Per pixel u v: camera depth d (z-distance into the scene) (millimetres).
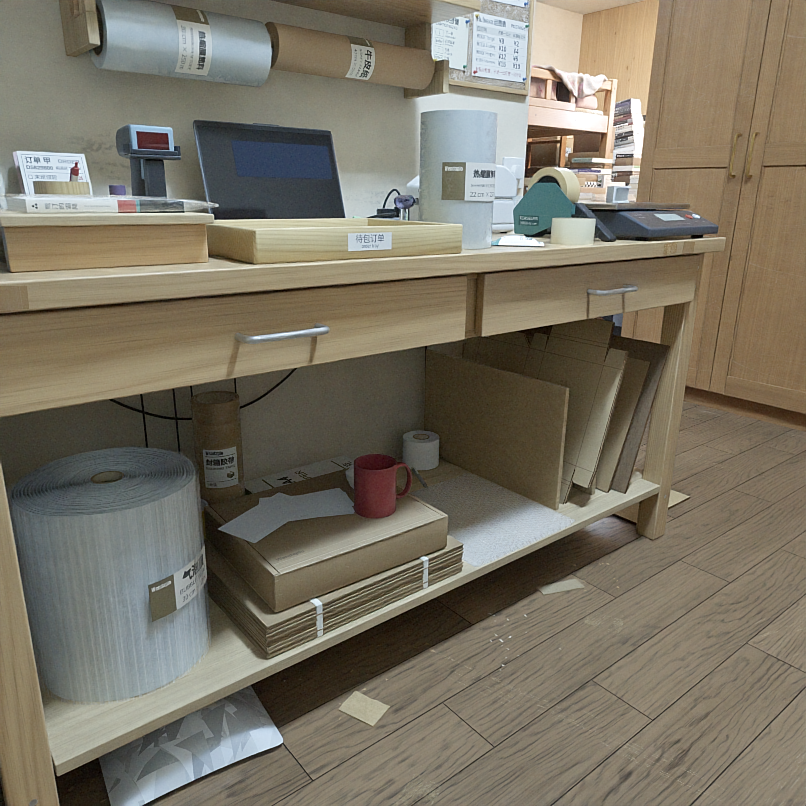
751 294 2644
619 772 1065
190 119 1371
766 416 2725
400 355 1875
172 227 845
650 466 1744
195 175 1404
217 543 1255
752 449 2430
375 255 976
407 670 1282
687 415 2796
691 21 2644
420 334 1071
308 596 1109
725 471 2232
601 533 1811
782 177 2487
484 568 1344
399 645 1352
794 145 2432
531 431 1595
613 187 1483
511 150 1955
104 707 966
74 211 805
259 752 1092
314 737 1123
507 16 1813
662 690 1242
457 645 1355
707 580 1598
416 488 1690
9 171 1199
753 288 2635
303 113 1522
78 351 756
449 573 1299
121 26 1115
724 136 2621
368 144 1648
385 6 1442
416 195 1580
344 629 1143
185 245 860
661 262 1461
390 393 1885
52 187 1029
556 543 1756
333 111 1568
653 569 1641
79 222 763
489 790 1029
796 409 2583
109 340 774
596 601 1508
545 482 1589
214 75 1256
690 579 1601
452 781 1044
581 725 1157
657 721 1169
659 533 1789
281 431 1687
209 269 811
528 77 1907
